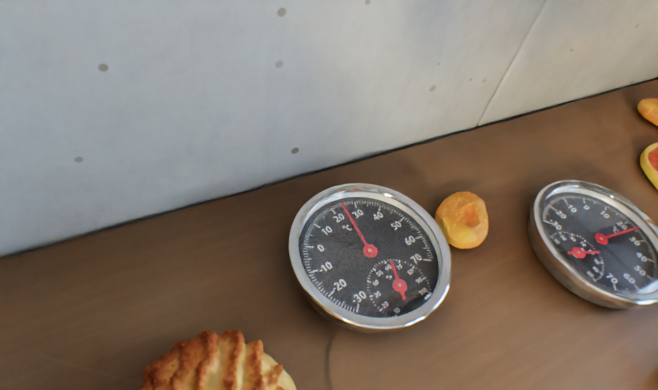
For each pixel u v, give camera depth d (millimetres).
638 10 275
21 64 126
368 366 167
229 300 176
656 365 188
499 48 234
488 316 190
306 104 196
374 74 202
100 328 161
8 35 119
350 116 217
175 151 180
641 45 316
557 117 304
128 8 129
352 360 168
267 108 186
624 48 307
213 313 171
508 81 265
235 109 178
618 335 195
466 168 253
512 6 213
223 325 169
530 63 261
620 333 195
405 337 178
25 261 173
